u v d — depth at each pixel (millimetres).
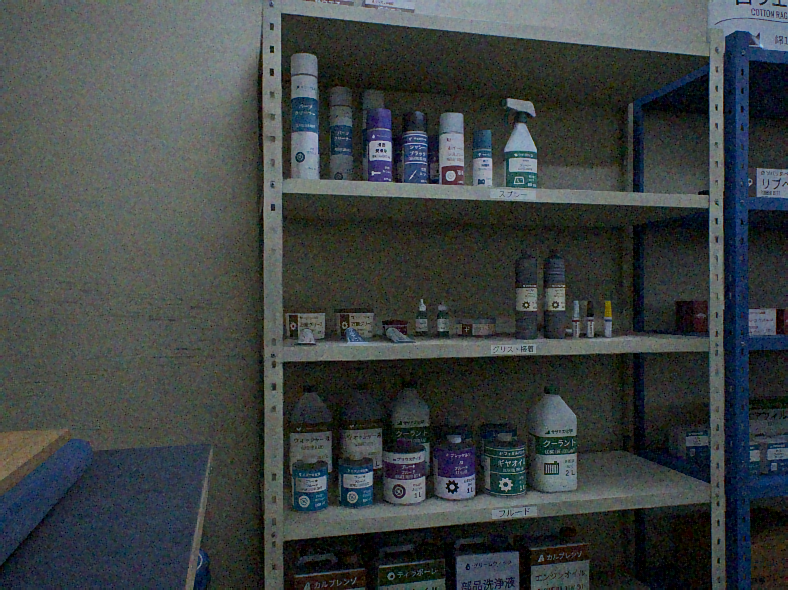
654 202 1643
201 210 1798
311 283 1873
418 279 1952
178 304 1783
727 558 1735
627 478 1783
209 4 1804
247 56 1829
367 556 1828
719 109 1685
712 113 1680
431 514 1498
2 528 523
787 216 1865
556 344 1576
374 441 1748
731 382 1714
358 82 1859
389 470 1564
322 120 1881
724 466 1835
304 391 1733
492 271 2011
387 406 1929
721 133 1687
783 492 1738
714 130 1682
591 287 2095
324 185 1436
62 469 702
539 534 1730
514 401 2029
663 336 1776
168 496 723
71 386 1718
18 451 692
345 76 1809
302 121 1503
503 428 1834
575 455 1664
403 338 1561
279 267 1409
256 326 1835
